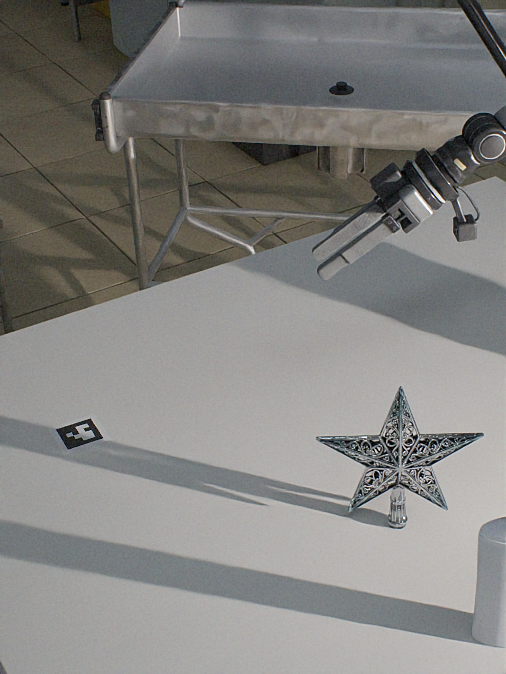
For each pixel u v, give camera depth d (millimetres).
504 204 2259
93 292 3468
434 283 2044
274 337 1932
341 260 1449
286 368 1861
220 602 1470
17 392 1840
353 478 1646
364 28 3002
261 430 1739
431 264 2094
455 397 1783
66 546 1561
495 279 2046
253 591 1483
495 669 1368
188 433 1741
